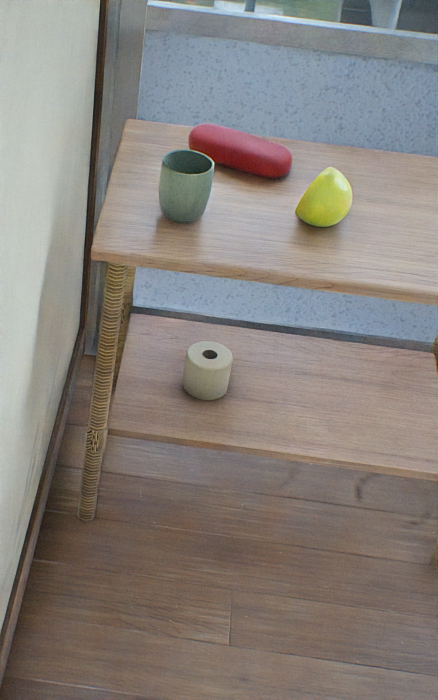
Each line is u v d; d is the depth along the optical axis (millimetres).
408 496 1898
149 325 1923
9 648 1583
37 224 1362
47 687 1548
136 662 1592
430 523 1853
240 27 1775
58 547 1747
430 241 1550
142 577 1714
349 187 1526
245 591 1709
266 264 1473
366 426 1763
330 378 1850
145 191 1595
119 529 1787
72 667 1577
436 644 1660
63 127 1483
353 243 1530
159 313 2127
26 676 1559
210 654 1613
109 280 1526
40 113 1268
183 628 1645
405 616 1696
